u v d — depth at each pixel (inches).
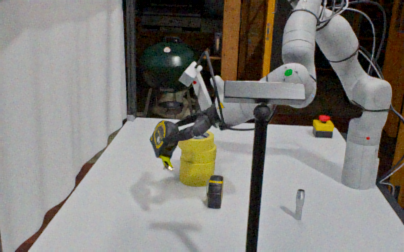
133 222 43.23
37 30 39.39
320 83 267.73
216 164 57.53
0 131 33.91
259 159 27.99
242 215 45.21
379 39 262.81
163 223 43.23
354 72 49.02
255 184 28.56
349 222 44.57
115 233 41.27
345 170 52.36
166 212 45.29
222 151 61.99
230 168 56.45
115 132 171.19
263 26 193.08
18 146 37.47
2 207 34.24
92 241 39.90
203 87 38.09
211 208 46.26
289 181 53.32
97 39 57.00
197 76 37.44
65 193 47.40
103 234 41.04
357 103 49.43
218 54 210.18
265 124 27.05
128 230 41.83
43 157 42.80
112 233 41.25
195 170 50.35
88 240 40.03
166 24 268.16
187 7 265.34
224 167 56.69
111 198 47.77
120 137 66.06
